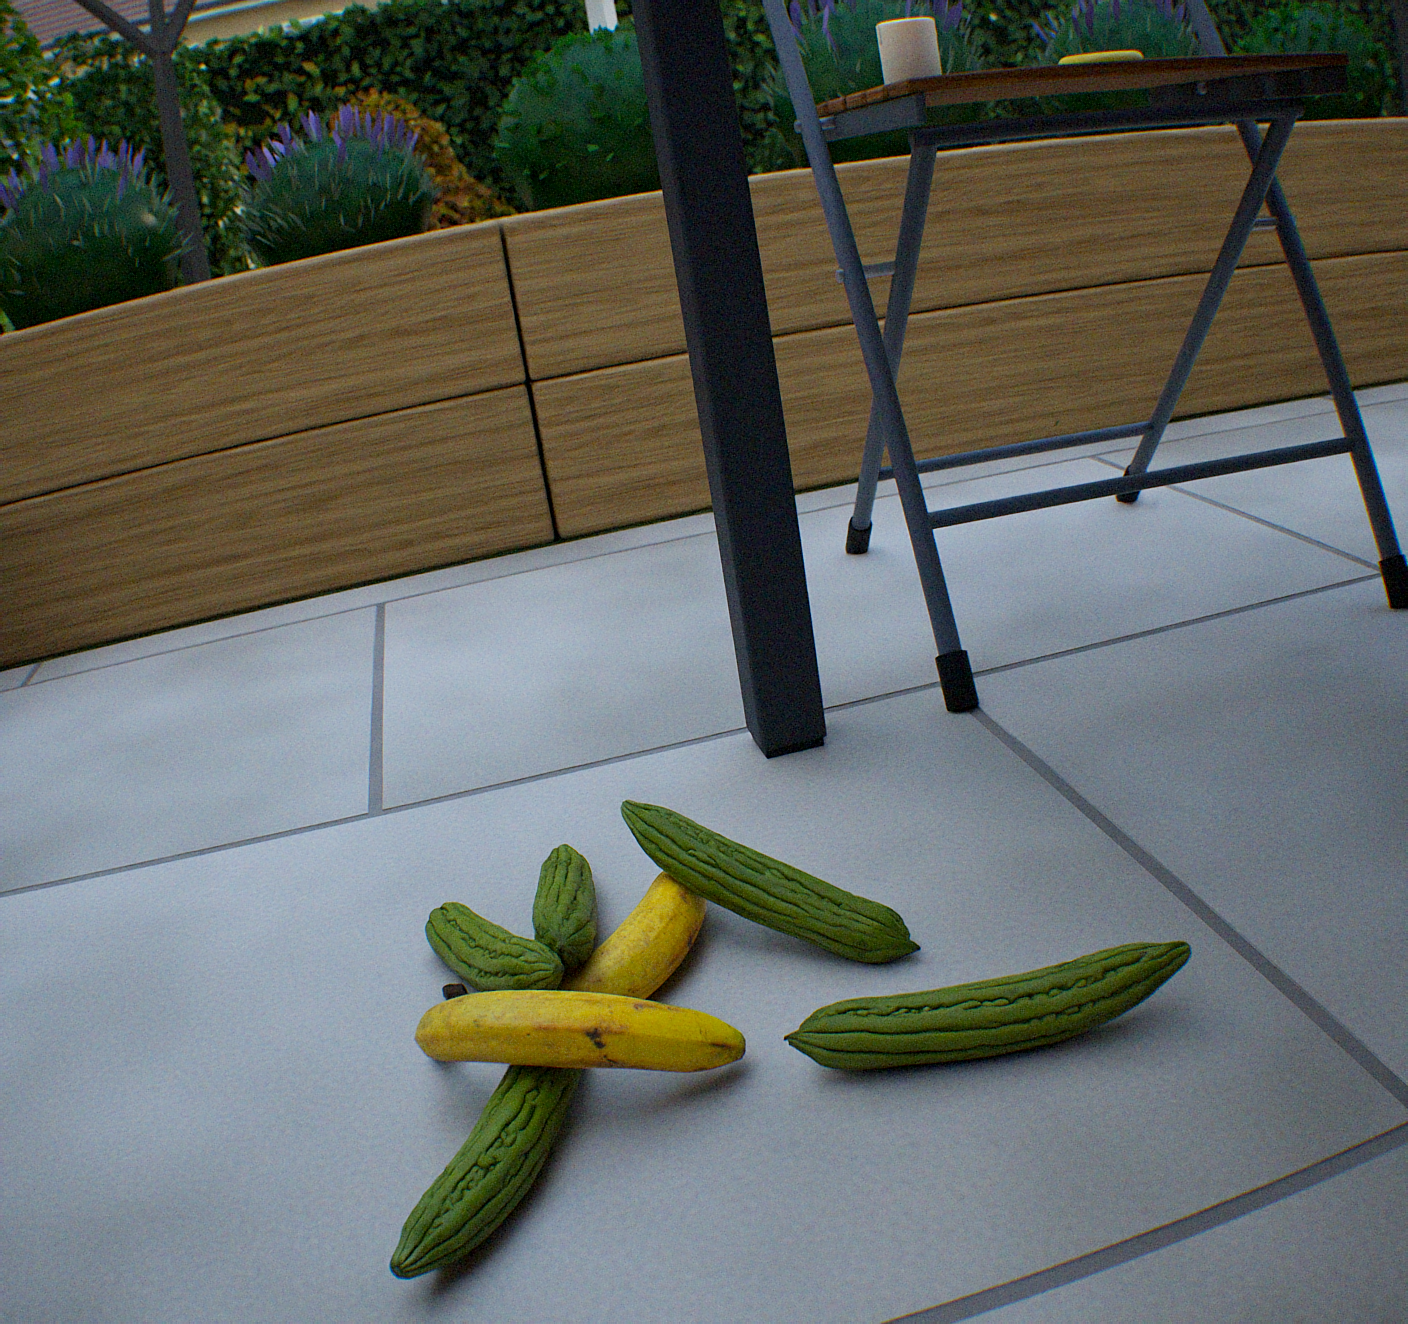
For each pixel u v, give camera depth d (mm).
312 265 1531
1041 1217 517
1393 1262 444
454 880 887
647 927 724
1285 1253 465
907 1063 617
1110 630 1116
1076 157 1675
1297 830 761
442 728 1153
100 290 1622
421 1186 598
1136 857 773
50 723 1349
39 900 945
